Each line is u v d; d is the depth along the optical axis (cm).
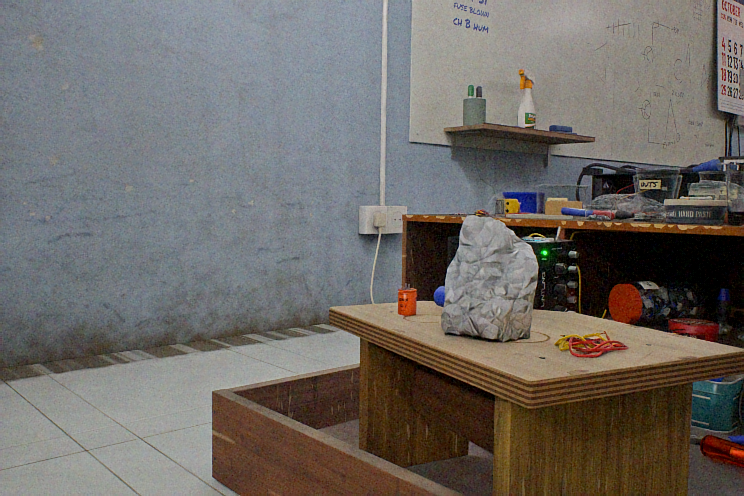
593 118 295.9
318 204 201.2
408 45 221.4
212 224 178.7
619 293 140.6
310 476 73.5
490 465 87.1
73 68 153.5
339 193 206.2
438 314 83.4
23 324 149.8
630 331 74.0
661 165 341.3
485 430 72.2
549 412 60.2
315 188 200.1
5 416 115.4
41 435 106.5
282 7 188.9
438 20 228.9
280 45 189.2
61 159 152.9
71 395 128.1
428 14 225.6
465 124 228.6
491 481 82.1
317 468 72.5
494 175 254.6
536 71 266.7
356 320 80.6
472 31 240.5
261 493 81.3
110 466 94.6
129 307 165.3
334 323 86.4
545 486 60.6
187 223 174.0
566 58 279.6
